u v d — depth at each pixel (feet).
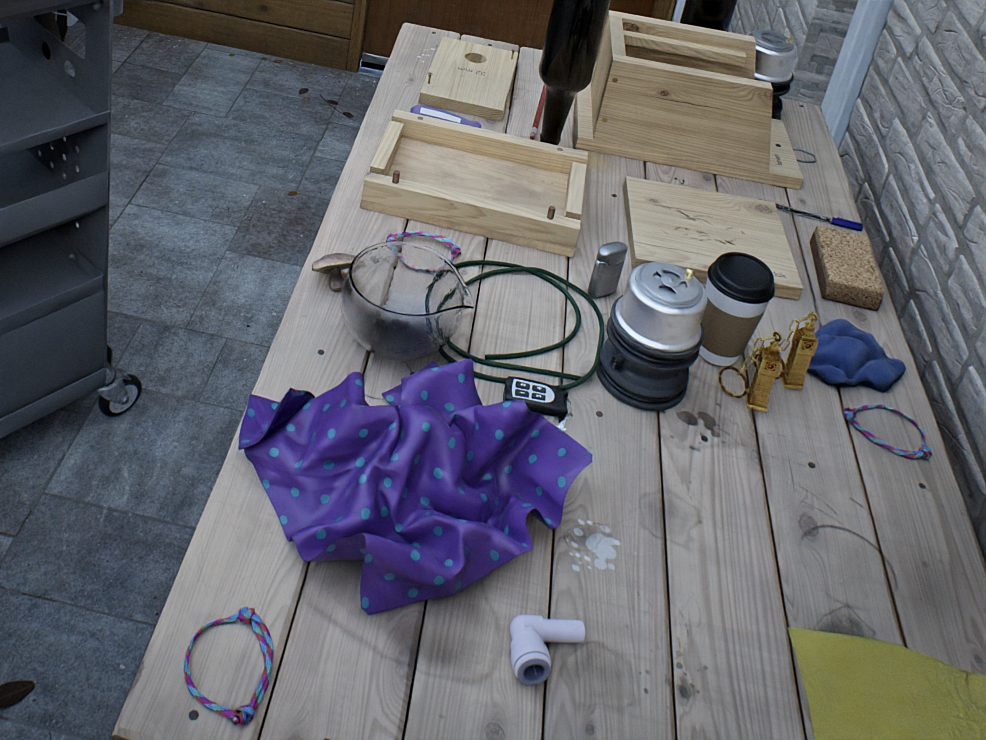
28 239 7.007
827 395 3.618
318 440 2.941
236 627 2.595
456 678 2.563
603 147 4.767
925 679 2.736
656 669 2.659
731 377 3.626
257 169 10.147
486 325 3.674
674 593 2.859
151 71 11.446
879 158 5.323
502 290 3.850
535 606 2.762
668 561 2.952
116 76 11.252
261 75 11.714
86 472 6.912
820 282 4.126
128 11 12.165
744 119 4.632
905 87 5.170
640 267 3.441
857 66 6.861
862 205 5.422
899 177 5.020
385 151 4.291
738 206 4.450
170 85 11.252
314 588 2.715
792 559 3.009
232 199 9.680
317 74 11.915
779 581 2.967
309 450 2.948
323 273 3.789
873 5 6.733
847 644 2.790
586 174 4.612
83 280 6.744
